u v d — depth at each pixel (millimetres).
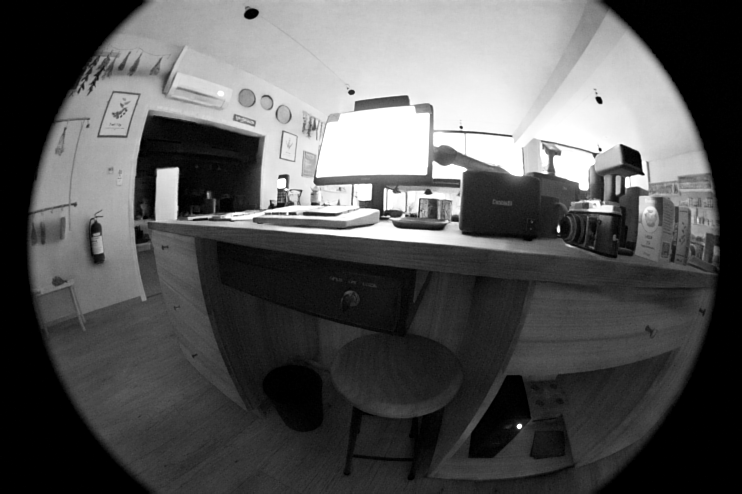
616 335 165
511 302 300
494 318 389
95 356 380
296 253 300
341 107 3815
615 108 1302
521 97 2424
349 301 278
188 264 503
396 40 1687
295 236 295
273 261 328
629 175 164
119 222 1079
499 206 307
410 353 486
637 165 134
